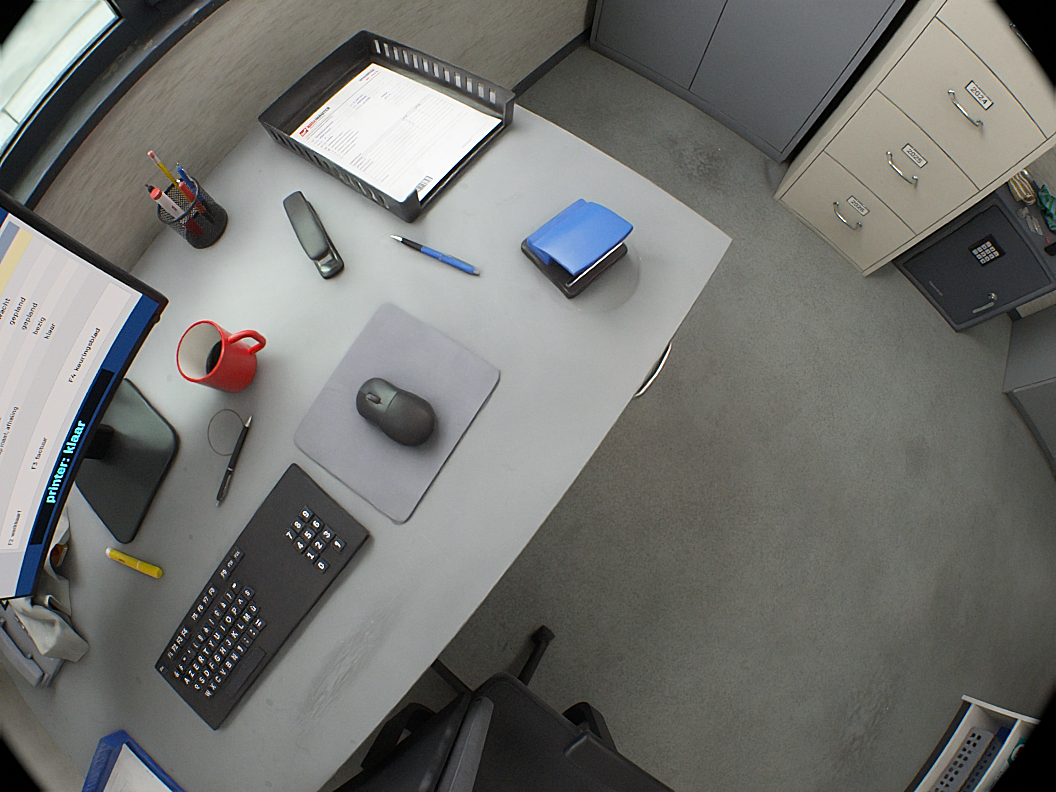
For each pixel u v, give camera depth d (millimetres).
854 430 1357
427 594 567
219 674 518
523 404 612
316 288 638
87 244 568
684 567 1281
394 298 636
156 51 437
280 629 538
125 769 475
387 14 807
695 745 1171
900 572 1266
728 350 1397
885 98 855
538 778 752
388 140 680
